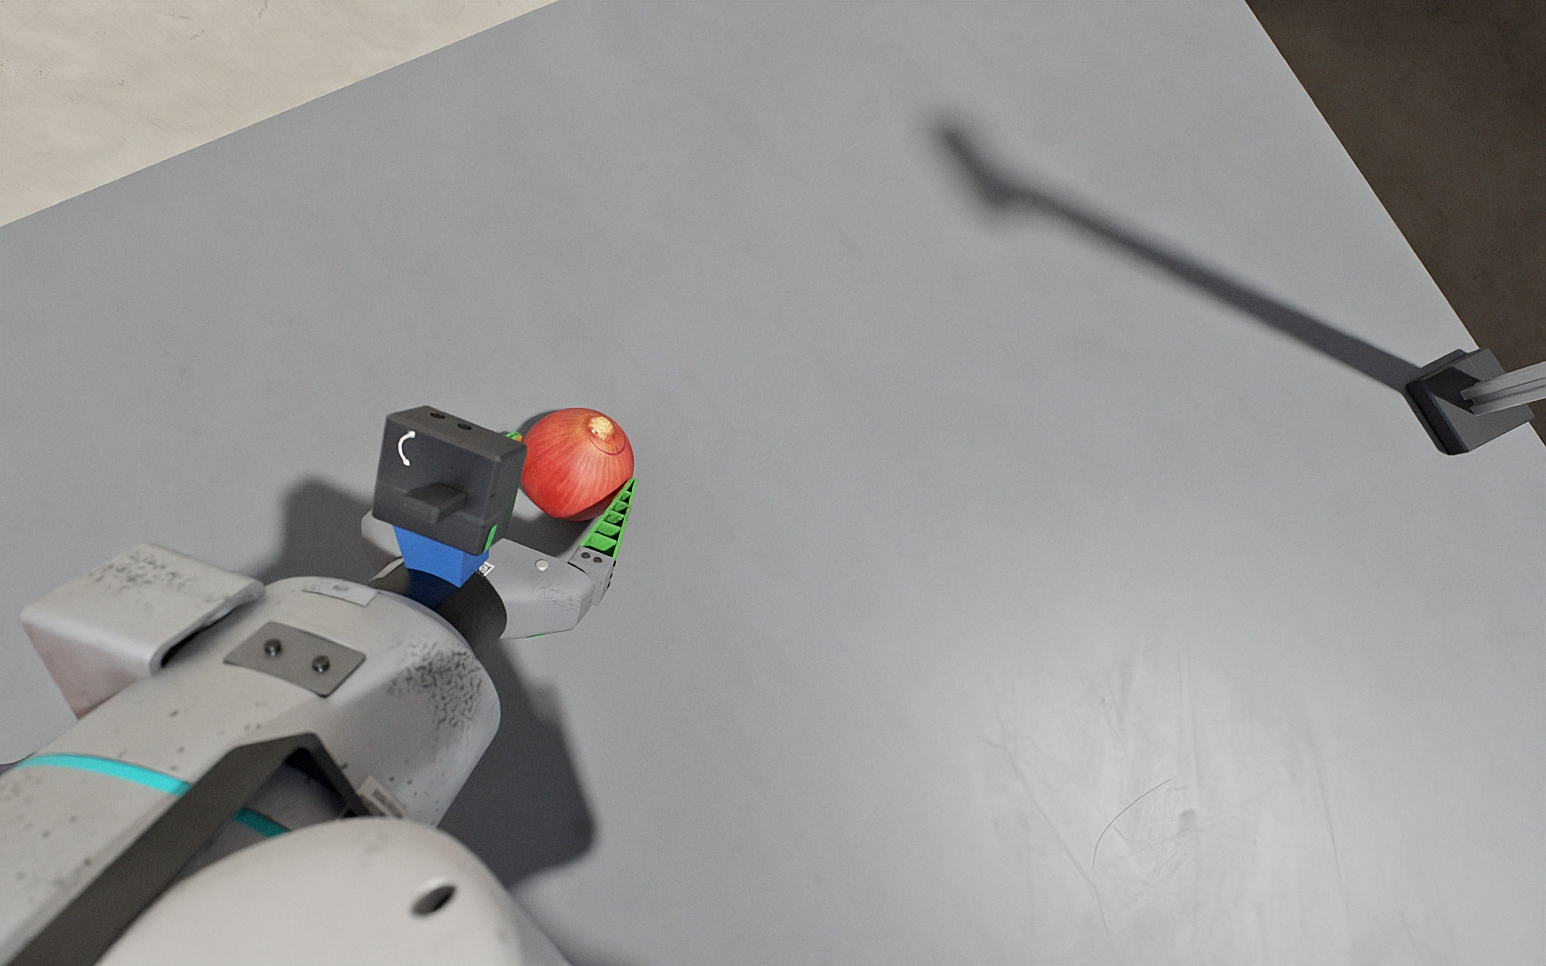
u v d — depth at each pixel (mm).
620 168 438
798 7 458
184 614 166
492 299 424
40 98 428
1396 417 417
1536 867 378
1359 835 380
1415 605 400
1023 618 396
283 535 400
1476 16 1391
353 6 458
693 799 379
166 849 114
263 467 406
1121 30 458
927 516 405
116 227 429
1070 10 460
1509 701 392
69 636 154
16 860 117
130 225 429
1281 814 381
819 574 399
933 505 406
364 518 259
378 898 96
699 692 388
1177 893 374
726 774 381
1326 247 434
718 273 428
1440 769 385
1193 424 415
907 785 381
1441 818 381
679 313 423
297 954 90
